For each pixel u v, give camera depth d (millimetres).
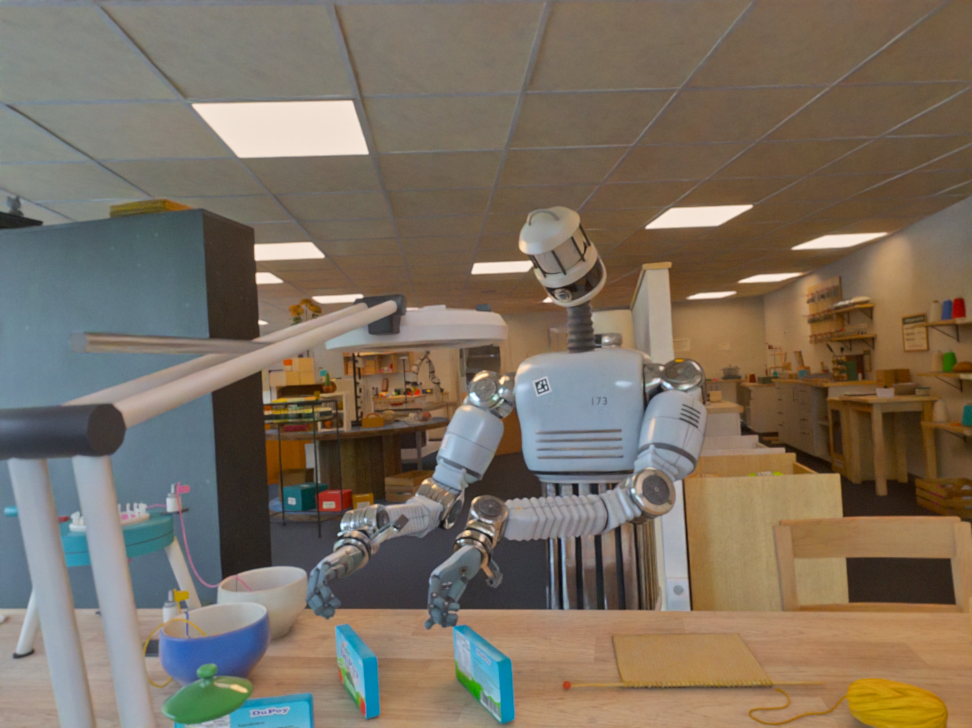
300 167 3234
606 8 1967
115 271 2503
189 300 2448
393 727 839
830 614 1120
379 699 914
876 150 3519
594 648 1038
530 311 11682
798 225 5410
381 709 886
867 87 2675
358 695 888
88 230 2524
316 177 3405
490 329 581
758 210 4772
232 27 1952
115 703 952
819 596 2481
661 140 3153
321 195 3734
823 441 7125
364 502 5875
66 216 3865
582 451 1404
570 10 1966
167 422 2463
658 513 1209
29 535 220
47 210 3703
